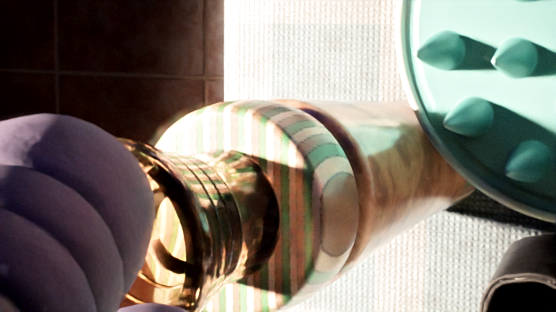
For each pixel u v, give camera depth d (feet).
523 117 0.633
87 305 0.194
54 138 0.216
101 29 4.557
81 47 4.624
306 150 0.499
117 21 4.508
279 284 0.508
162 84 4.423
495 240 0.788
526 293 0.780
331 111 0.568
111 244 0.207
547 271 0.688
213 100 4.301
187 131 0.526
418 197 0.634
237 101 0.526
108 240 0.206
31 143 0.213
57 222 0.196
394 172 0.587
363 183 0.547
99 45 4.572
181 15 4.337
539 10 0.621
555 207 0.626
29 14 4.755
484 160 0.646
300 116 0.524
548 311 0.773
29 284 0.182
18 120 0.228
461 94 0.651
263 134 0.504
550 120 0.624
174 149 0.531
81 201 0.204
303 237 0.498
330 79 0.843
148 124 4.483
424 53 0.616
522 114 0.633
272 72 0.870
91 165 0.214
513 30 0.631
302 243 0.499
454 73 0.652
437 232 0.810
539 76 0.626
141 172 0.230
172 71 4.390
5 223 0.188
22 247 0.185
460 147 0.655
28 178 0.202
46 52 4.729
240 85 0.887
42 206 0.196
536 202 0.632
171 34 4.373
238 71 0.887
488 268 0.793
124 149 0.229
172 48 4.378
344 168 0.520
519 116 0.634
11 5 4.803
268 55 0.870
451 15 0.648
